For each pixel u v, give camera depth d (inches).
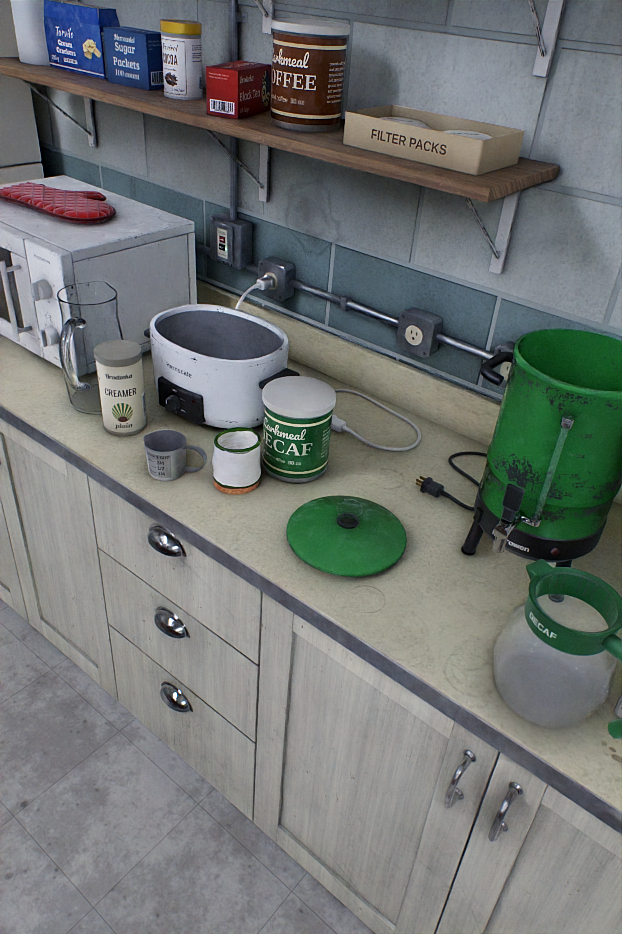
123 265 61.62
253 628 50.54
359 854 54.88
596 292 49.38
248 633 51.27
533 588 35.87
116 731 75.63
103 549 60.86
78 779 71.09
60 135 79.49
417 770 45.50
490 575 46.44
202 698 60.57
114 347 54.41
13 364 64.93
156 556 55.33
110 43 59.73
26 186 66.94
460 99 49.88
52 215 62.62
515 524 40.82
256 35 58.20
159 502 50.19
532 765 36.45
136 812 68.79
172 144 69.16
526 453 39.85
